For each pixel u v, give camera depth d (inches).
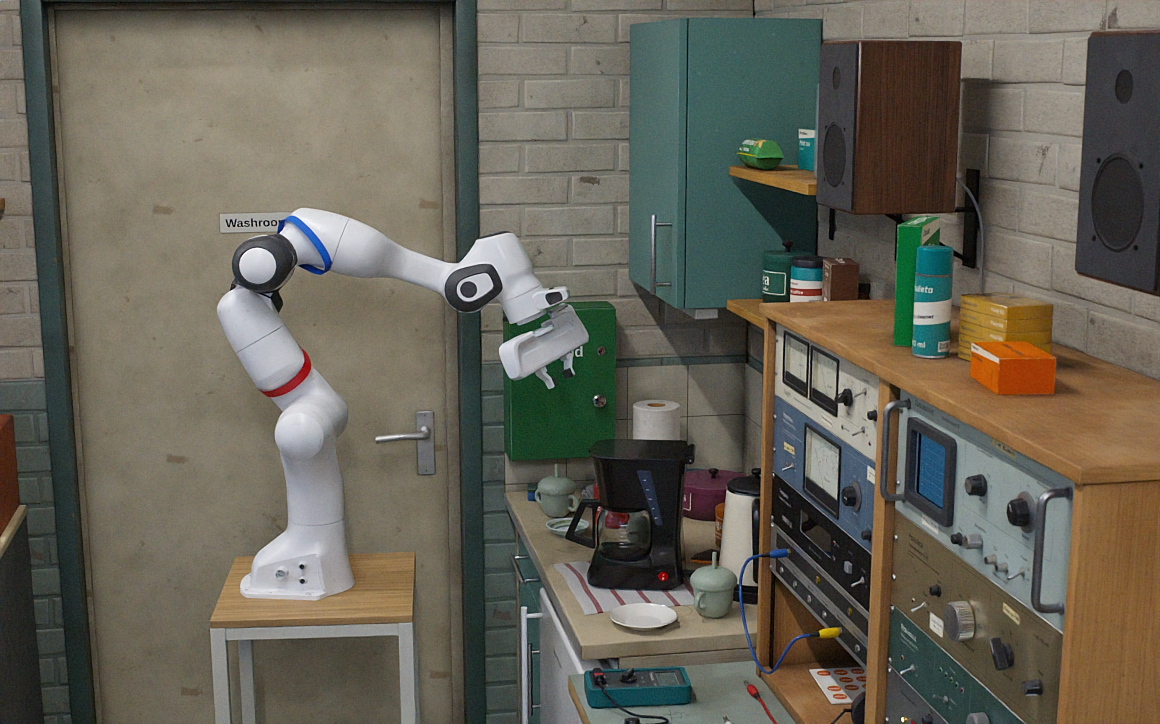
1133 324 77.44
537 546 127.31
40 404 134.35
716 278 123.66
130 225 135.97
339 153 138.10
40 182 130.11
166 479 141.06
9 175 130.06
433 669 149.55
